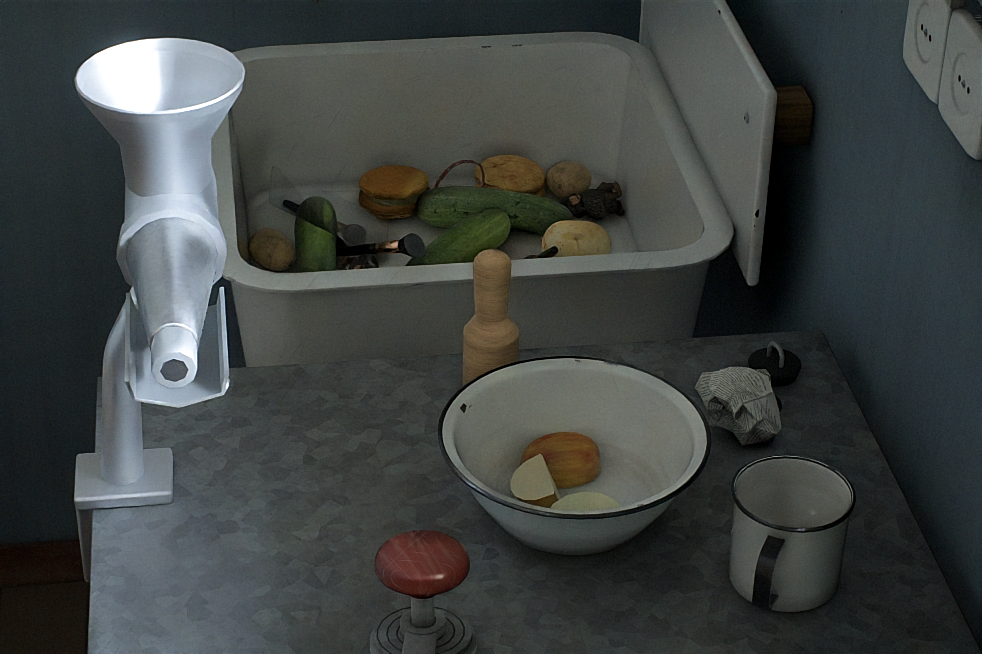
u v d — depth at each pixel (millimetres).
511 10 2407
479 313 1650
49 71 2371
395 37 2406
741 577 1480
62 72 2374
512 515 1488
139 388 1370
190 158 1423
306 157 2287
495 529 1552
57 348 2576
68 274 2520
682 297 1926
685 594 1492
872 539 1548
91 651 1434
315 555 1524
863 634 1458
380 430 1656
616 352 1754
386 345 1907
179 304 1341
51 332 2562
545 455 1588
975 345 1480
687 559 1525
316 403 1687
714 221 1942
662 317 1932
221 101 1387
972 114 1432
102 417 1550
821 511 1510
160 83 1463
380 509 1571
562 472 1585
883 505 1582
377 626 1438
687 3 2065
